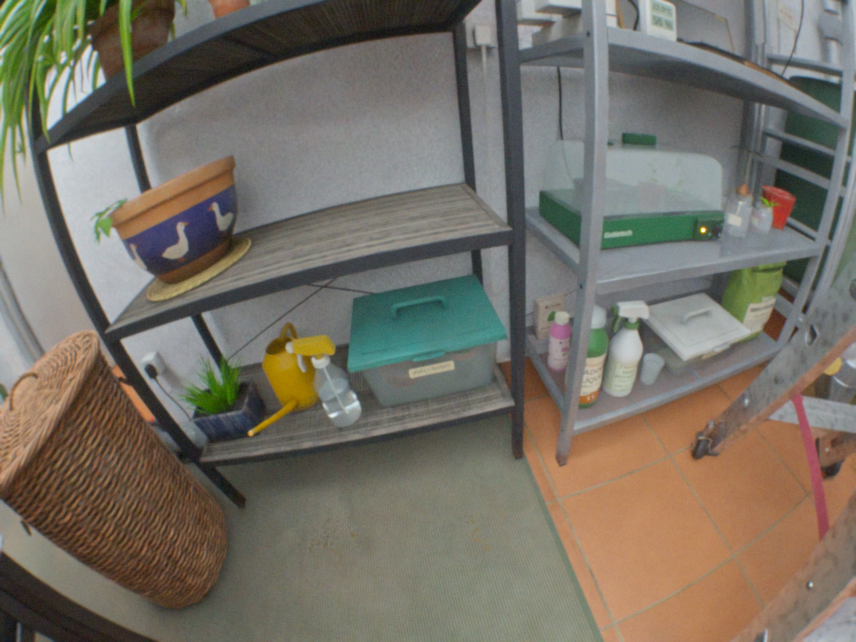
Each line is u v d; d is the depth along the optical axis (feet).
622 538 2.214
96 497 1.021
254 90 1.792
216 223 1.556
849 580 0.529
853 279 0.944
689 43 1.559
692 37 2.074
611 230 1.983
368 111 2.157
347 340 3.232
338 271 1.577
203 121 1.768
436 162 2.522
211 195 1.459
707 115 2.704
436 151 2.472
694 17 1.993
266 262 1.667
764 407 1.741
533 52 1.695
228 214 1.644
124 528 1.172
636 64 2.077
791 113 2.432
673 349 2.661
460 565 2.162
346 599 1.922
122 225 1.152
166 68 0.939
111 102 0.869
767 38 2.023
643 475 2.621
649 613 1.713
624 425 3.062
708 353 2.697
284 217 2.425
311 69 1.847
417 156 2.458
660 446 2.822
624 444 2.896
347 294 2.962
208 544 1.901
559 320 2.729
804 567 0.825
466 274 3.161
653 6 1.029
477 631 1.761
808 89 2.006
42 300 2.408
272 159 2.144
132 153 1.503
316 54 1.791
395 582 2.054
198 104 1.675
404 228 1.813
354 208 2.260
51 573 1.091
